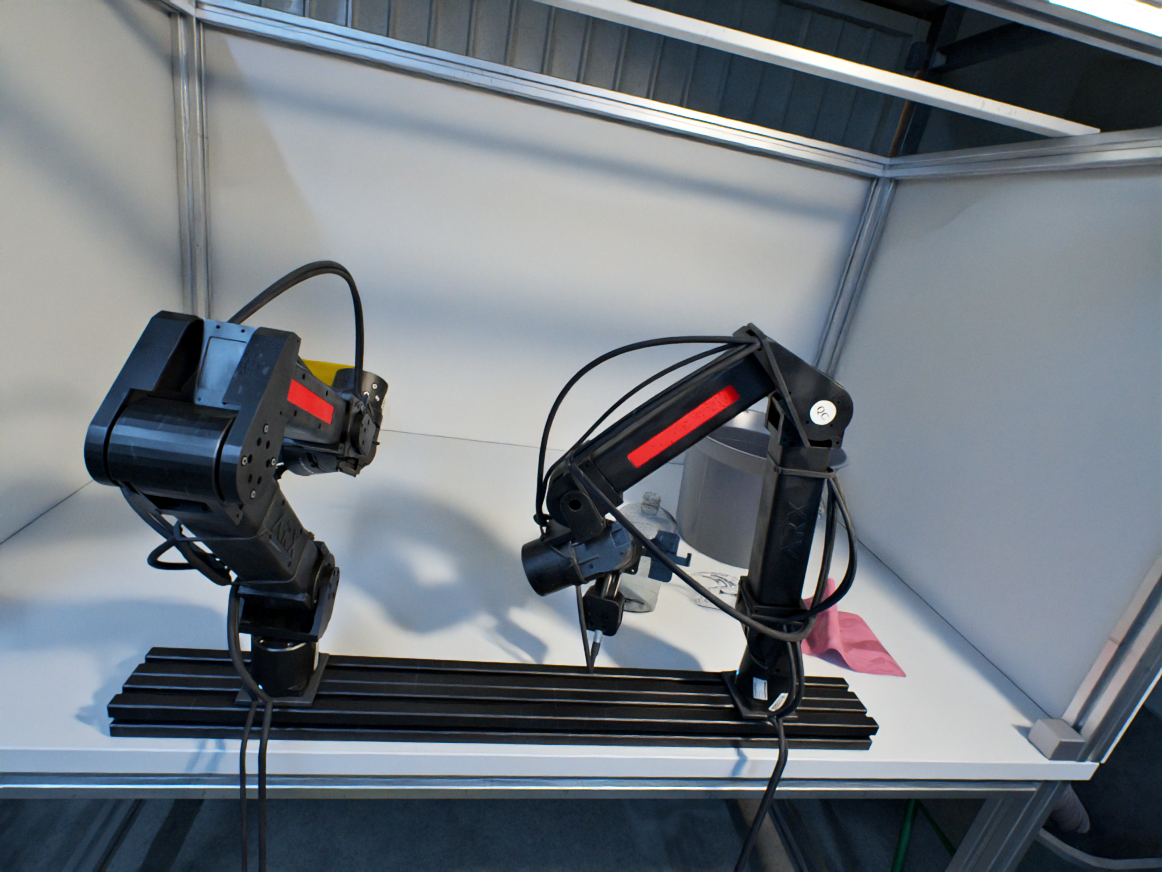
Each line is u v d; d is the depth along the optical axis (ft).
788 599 2.068
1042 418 2.953
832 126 5.475
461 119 3.814
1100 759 2.503
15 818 4.086
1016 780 2.529
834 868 4.828
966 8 5.165
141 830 4.159
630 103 3.801
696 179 4.148
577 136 3.944
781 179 4.228
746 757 2.202
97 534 2.727
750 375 1.802
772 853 4.852
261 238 3.904
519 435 4.662
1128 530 2.517
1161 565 2.274
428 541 3.172
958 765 2.386
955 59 5.080
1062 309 2.920
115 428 1.104
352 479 3.667
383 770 1.973
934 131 5.510
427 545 3.134
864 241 4.343
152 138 3.297
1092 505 2.671
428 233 4.034
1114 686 2.382
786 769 2.250
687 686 2.307
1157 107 4.861
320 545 1.874
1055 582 2.792
